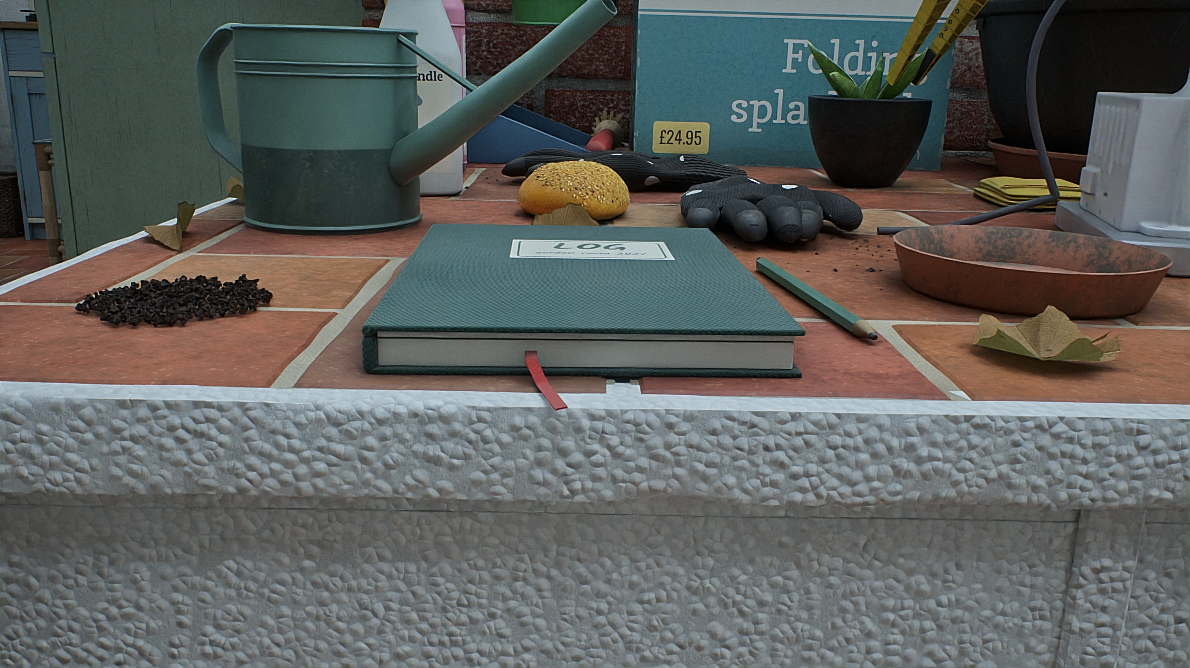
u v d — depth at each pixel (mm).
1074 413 317
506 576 342
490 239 486
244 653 348
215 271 479
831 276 506
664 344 337
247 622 345
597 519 337
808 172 990
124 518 333
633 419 312
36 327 376
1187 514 342
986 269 431
